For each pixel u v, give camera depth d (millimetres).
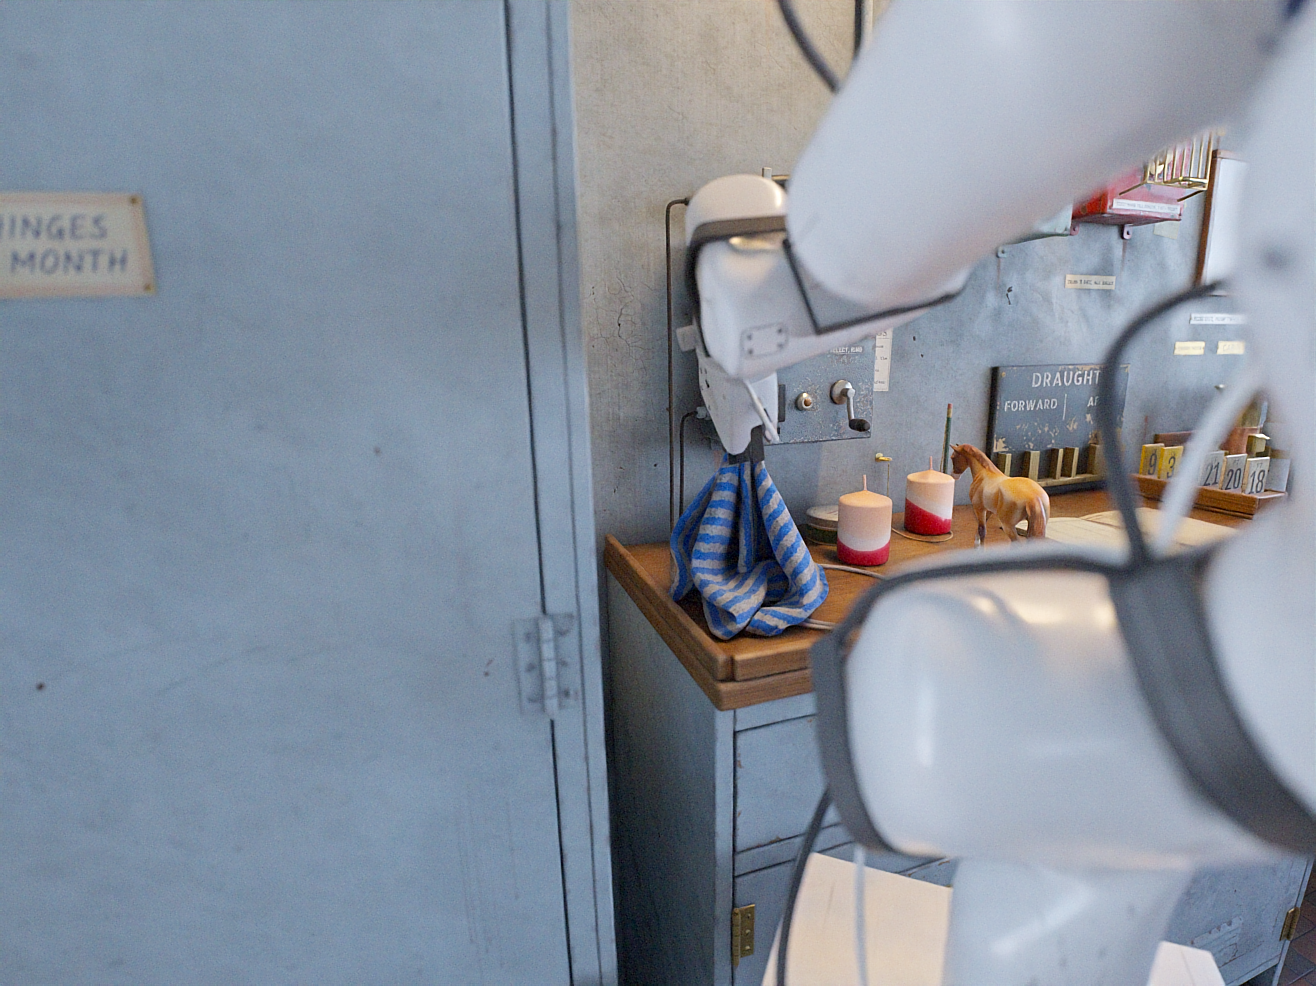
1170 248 1203
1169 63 131
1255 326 93
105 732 353
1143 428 1276
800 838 640
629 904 1032
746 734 591
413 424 374
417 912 438
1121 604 171
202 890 388
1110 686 177
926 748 188
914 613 209
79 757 352
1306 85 75
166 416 333
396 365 364
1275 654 133
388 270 353
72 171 300
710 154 889
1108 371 190
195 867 384
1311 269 78
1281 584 130
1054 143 149
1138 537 172
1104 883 271
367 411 364
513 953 469
